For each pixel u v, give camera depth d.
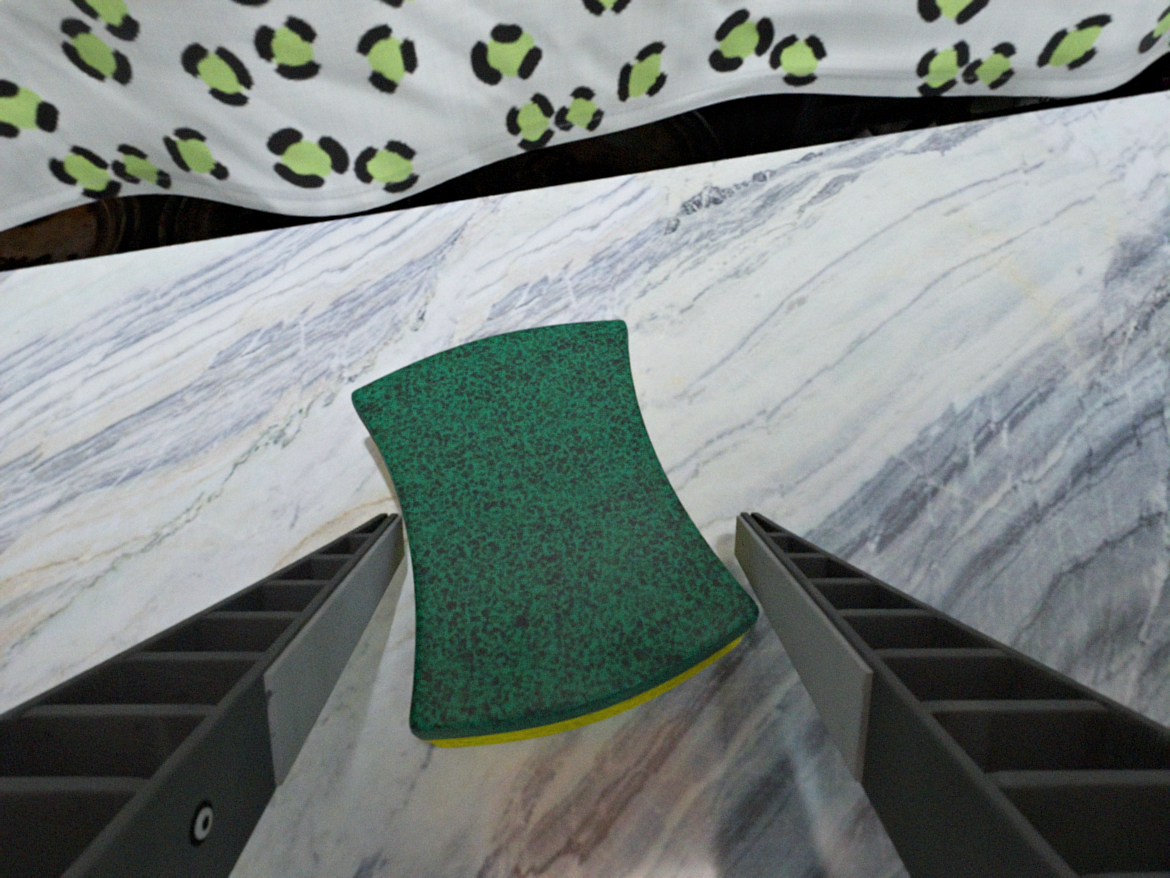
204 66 0.190
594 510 0.144
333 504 0.176
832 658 0.098
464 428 0.155
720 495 0.175
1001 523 0.169
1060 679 0.084
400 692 0.152
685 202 0.232
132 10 0.180
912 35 0.240
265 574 0.167
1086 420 0.184
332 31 0.186
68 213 0.414
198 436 0.188
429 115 0.220
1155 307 0.203
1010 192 0.231
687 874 0.133
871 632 0.103
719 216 0.228
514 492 0.146
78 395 0.197
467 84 0.219
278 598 0.114
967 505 0.172
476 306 0.210
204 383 0.198
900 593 0.110
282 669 0.090
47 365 0.203
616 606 0.133
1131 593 0.159
